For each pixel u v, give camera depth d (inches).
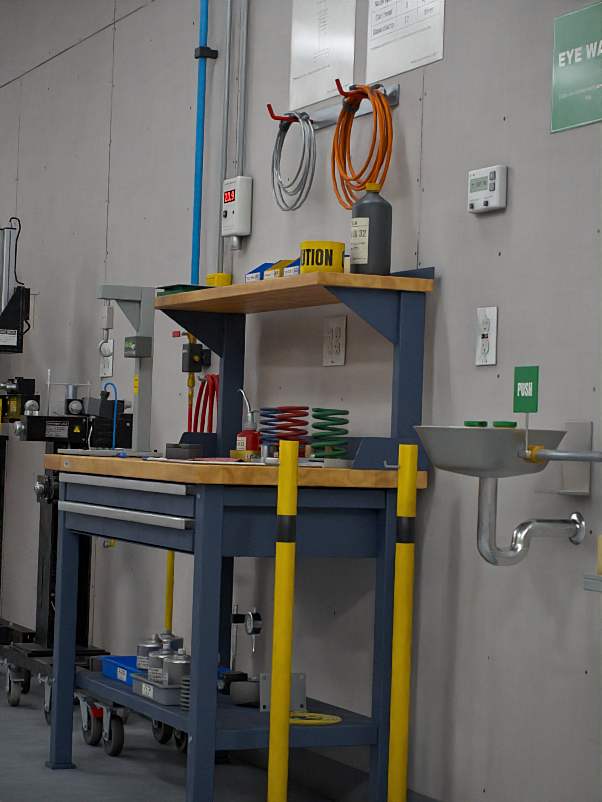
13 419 279.36
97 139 281.66
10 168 324.32
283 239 218.08
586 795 157.11
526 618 166.75
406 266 190.07
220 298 200.19
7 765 213.98
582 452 148.04
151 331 213.94
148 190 260.49
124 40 272.24
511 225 171.72
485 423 158.46
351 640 198.04
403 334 182.02
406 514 173.30
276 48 222.08
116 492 197.18
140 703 194.38
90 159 284.34
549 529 158.22
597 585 132.88
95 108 283.11
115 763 217.63
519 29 171.79
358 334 199.36
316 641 205.79
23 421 256.47
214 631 175.16
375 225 182.40
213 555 175.16
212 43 240.80
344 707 198.92
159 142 257.23
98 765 215.95
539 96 168.19
